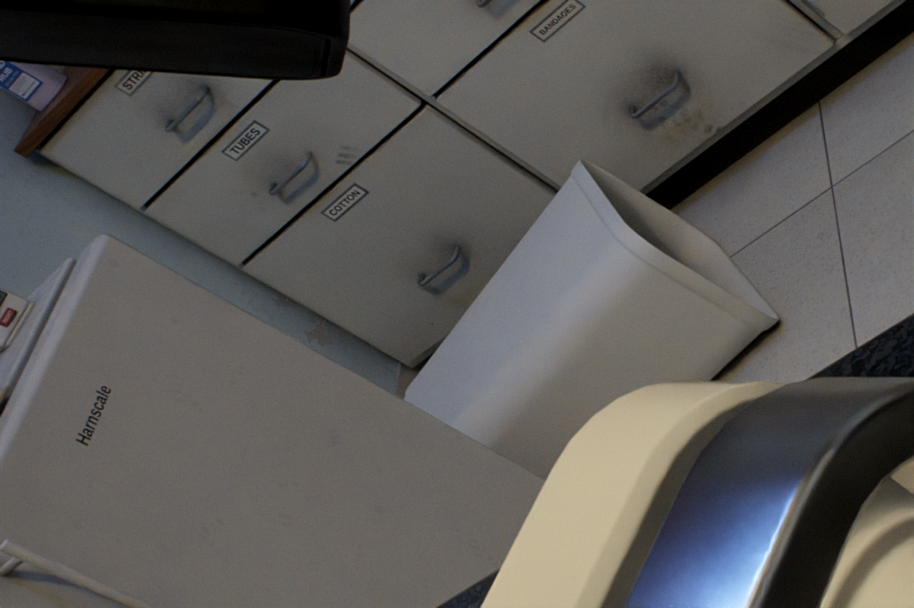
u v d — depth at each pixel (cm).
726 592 9.2
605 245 209.9
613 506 11.8
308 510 165.6
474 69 239.7
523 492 193.6
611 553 11.6
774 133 255.7
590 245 213.7
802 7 232.9
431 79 241.2
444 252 266.9
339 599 161.0
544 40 235.6
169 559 148.7
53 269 244.9
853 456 9.6
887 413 9.8
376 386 186.1
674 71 239.3
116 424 154.3
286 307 278.9
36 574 137.5
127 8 15.8
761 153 255.1
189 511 154.1
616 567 11.6
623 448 12.2
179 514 153.0
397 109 245.4
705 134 247.8
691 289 210.0
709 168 261.1
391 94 243.4
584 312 210.3
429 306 276.1
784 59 237.4
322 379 180.0
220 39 17.4
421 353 284.7
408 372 290.5
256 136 249.6
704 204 259.5
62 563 140.0
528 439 218.4
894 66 239.4
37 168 256.1
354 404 181.3
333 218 261.7
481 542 182.2
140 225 265.1
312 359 180.9
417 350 284.2
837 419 9.7
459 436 191.4
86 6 15.8
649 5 231.0
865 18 231.9
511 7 231.7
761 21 232.6
